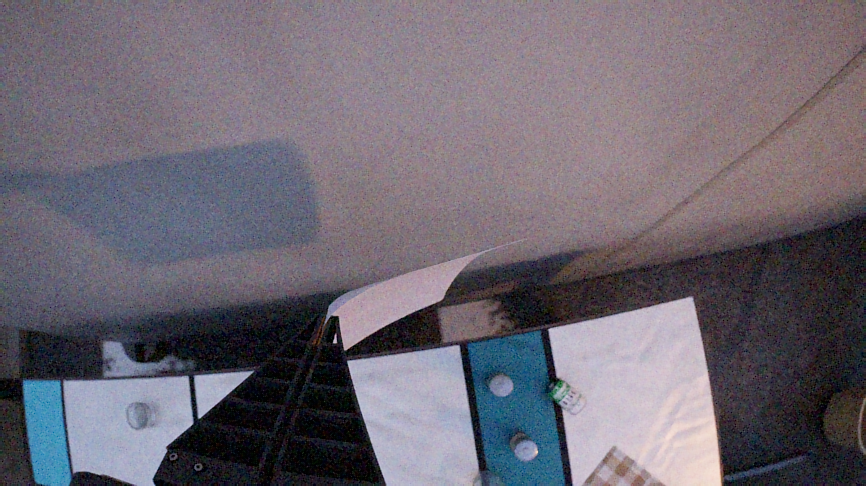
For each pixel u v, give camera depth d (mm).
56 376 1416
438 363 648
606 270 1099
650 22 201
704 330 1297
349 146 299
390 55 214
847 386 1155
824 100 286
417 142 308
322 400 149
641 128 326
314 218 422
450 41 209
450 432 619
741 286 1323
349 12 180
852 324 1220
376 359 657
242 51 189
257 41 185
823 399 1162
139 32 157
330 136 282
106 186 275
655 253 983
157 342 1298
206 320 969
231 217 377
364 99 249
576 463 589
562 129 315
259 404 134
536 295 1381
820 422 1138
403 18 188
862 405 909
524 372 635
